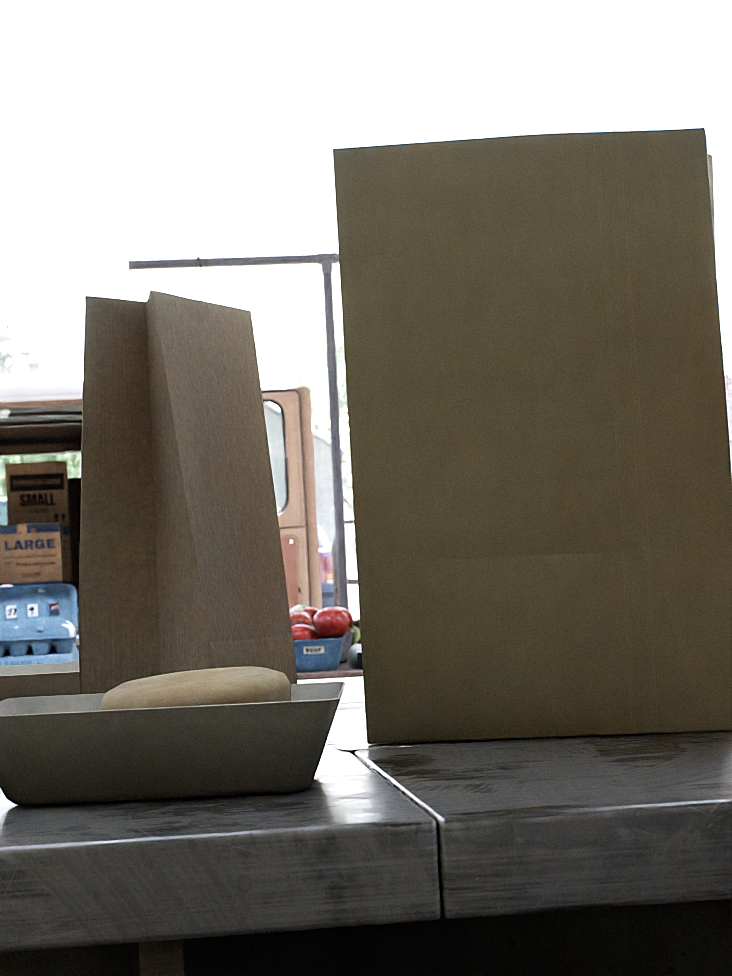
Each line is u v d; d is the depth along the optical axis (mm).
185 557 1089
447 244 1138
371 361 1141
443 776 968
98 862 808
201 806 901
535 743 1100
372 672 1133
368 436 1139
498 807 848
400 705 1131
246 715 916
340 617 4814
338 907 819
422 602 1131
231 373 1168
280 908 816
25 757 922
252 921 814
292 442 9565
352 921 819
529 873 828
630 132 1129
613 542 1120
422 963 1444
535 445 1127
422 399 1136
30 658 4731
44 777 926
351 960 1438
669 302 1122
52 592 5116
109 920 808
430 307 1138
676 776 923
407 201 1142
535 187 1133
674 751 1026
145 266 6517
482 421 1131
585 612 1120
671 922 1466
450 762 1027
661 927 1465
